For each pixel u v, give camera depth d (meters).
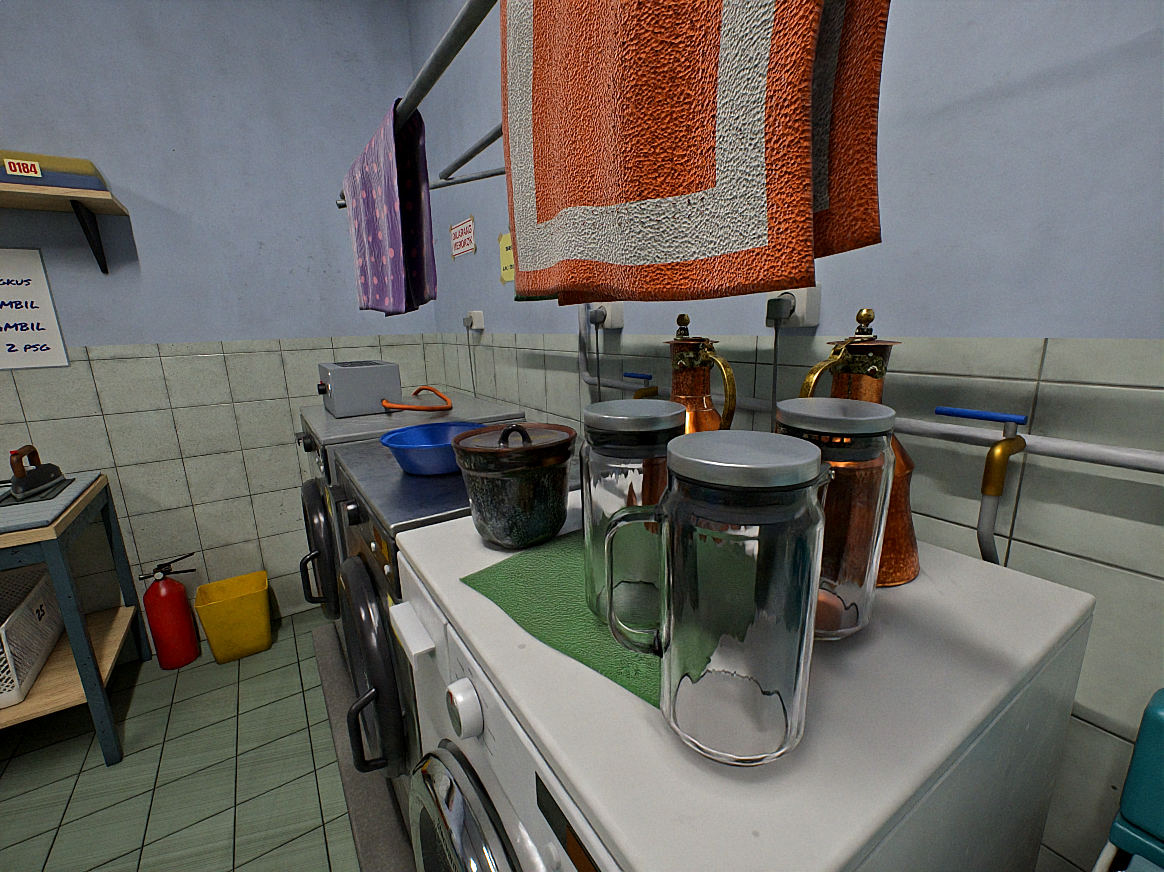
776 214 0.235
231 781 1.471
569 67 0.341
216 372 2.009
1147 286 0.509
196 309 1.940
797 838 0.280
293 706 1.756
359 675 1.187
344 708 1.537
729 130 0.254
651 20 0.271
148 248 1.835
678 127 0.280
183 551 2.055
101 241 1.765
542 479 0.608
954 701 0.374
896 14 0.656
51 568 1.384
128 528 1.946
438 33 1.900
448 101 1.916
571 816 0.327
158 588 1.910
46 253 1.699
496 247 1.754
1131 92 0.499
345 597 1.156
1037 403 0.594
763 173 0.238
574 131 0.346
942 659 0.419
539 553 0.627
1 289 1.657
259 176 1.973
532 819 0.392
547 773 0.355
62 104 1.659
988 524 0.572
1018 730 0.425
